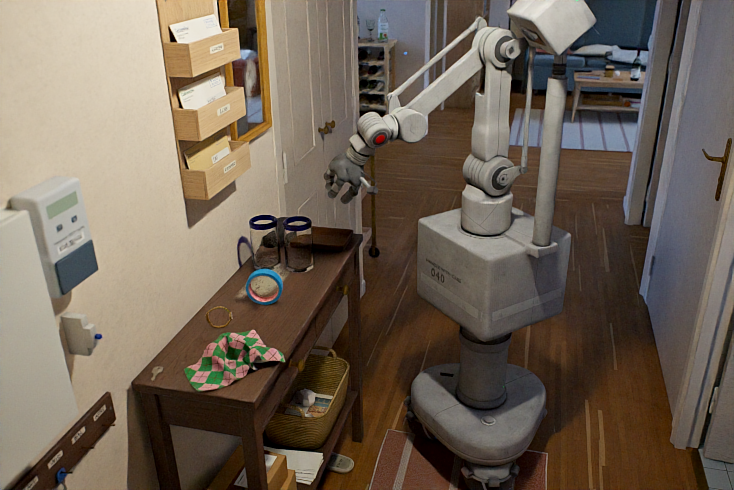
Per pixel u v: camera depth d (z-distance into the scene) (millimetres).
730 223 2102
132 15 1403
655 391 2799
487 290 1931
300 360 1673
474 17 6839
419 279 2231
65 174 1250
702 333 2278
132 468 1567
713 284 2197
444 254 2068
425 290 2215
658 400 2745
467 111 7134
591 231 4277
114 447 1488
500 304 1975
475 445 2165
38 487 1242
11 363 1046
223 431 1526
